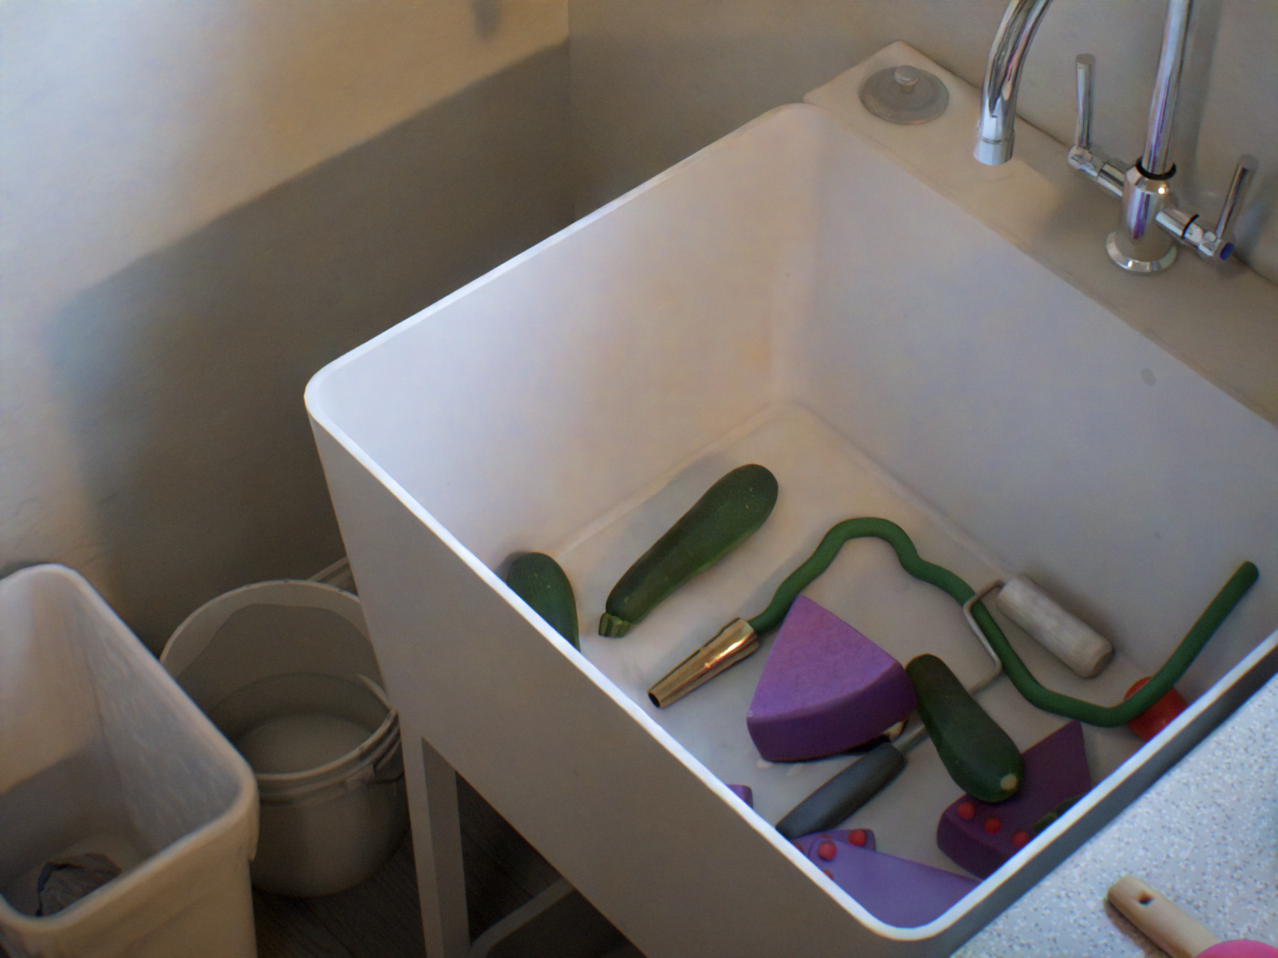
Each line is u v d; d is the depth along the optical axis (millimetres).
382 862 2291
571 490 1870
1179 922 1211
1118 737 1732
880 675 1685
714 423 1962
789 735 1693
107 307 2075
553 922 2124
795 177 1868
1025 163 1776
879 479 1944
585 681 1425
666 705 1760
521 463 1811
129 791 2247
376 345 1640
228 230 2132
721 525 1853
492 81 2276
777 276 1923
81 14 1889
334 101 2142
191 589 2353
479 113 2286
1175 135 1615
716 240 1847
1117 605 1770
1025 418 1773
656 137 2273
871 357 1899
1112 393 1682
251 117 2081
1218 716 1418
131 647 2048
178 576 2329
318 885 2256
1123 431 1688
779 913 1369
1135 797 1391
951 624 1824
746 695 1776
